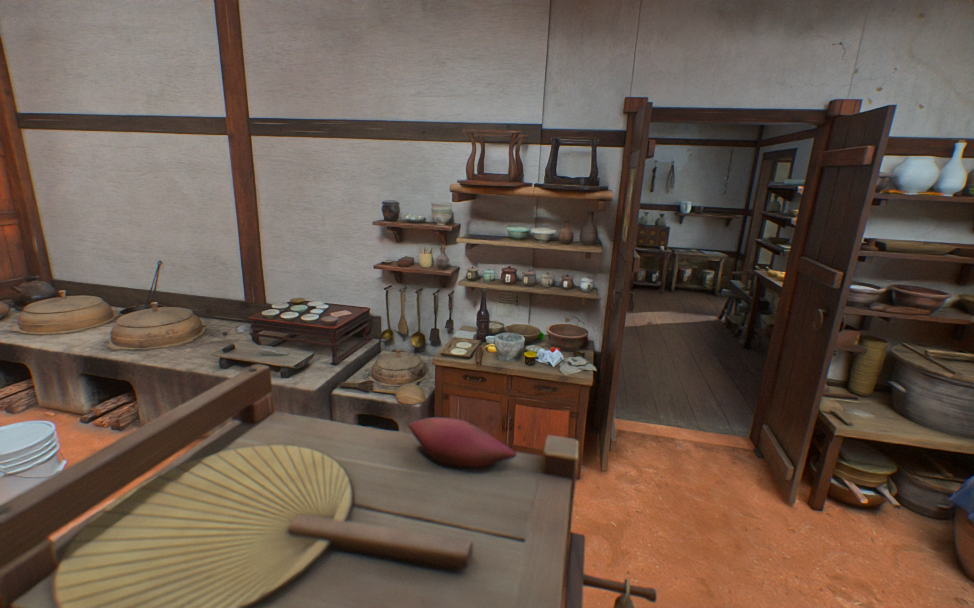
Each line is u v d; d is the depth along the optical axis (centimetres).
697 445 294.8
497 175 246.3
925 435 221.1
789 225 516.4
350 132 297.1
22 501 38.3
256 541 43.0
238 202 327.0
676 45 247.9
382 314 326.6
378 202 306.2
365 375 291.0
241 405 61.0
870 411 242.5
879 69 231.3
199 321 327.0
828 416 235.3
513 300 302.5
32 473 207.9
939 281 248.5
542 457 59.2
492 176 246.8
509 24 261.9
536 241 276.3
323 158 306.9
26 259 378.8
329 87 293.9
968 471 252.1
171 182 337.6
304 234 324.3
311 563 40.7
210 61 307.3
